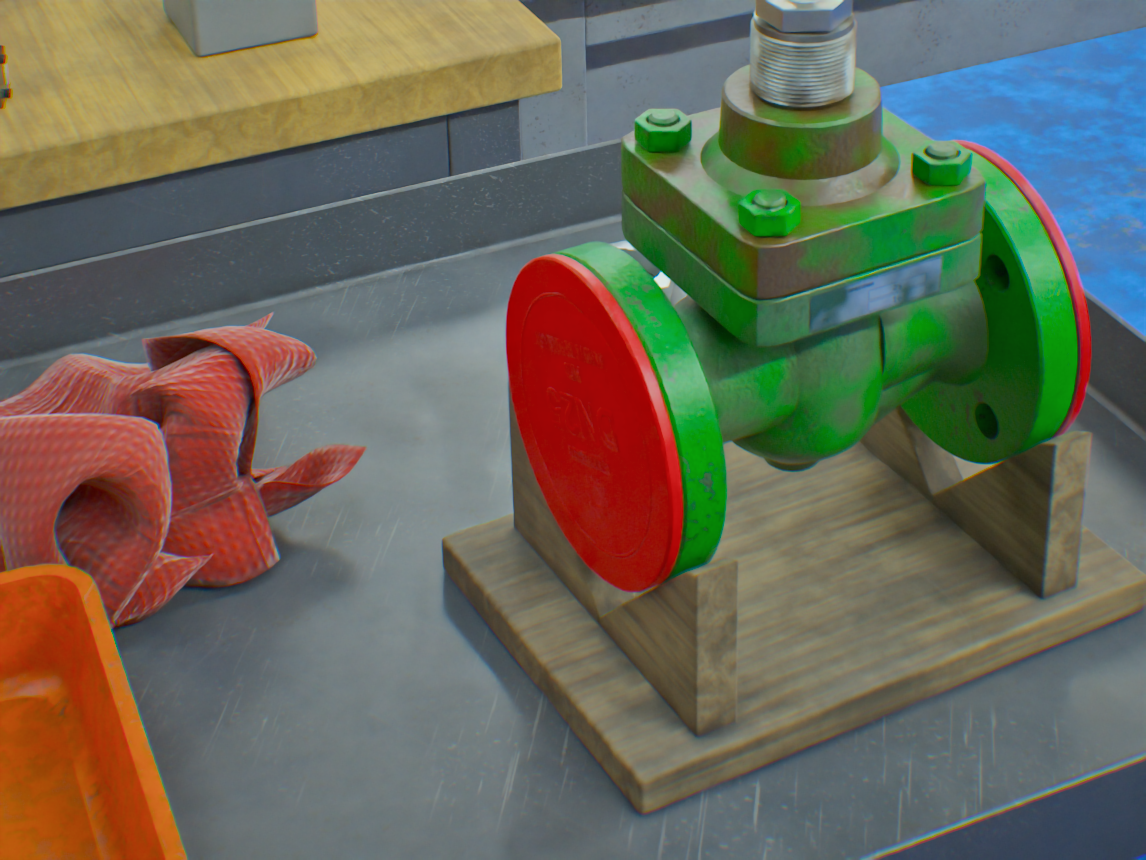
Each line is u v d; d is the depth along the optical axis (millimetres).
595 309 731
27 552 805
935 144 747
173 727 783
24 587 793
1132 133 2949
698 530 728
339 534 878
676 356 719
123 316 1003
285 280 1031
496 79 1151
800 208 732
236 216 1131
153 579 820
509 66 1151
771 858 725
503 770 762
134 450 803
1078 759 763
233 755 770
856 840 731
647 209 767
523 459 829
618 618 786
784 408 768
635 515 742
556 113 1465
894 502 866
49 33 1171
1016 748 768
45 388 960
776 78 734
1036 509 802
